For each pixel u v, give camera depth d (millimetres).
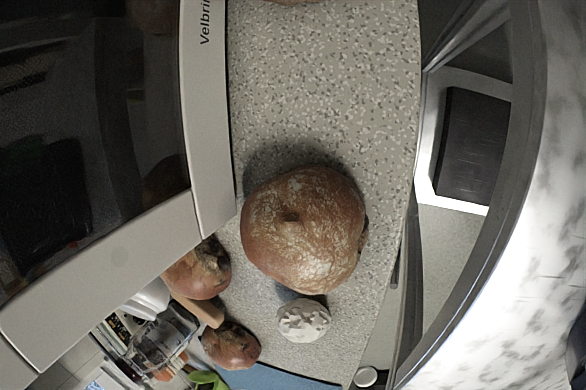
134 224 115
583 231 74
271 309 277
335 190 150
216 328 316
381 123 152
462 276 175
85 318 81
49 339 57
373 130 156
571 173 73
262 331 309
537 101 78
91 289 88
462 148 647
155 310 302
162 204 135
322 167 167
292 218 143
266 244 150
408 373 213
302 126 176
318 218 141
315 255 143
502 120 547
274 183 159
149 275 127
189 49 127
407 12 113
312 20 140
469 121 605
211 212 179
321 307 219
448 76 653
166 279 234
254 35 160
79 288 81
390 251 185
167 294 325
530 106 89
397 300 1261
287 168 194
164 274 233
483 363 144
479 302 129
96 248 92
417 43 120
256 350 309
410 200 296
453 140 652
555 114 69
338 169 177
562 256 87
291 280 153
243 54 170
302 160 186
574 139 65
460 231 972
